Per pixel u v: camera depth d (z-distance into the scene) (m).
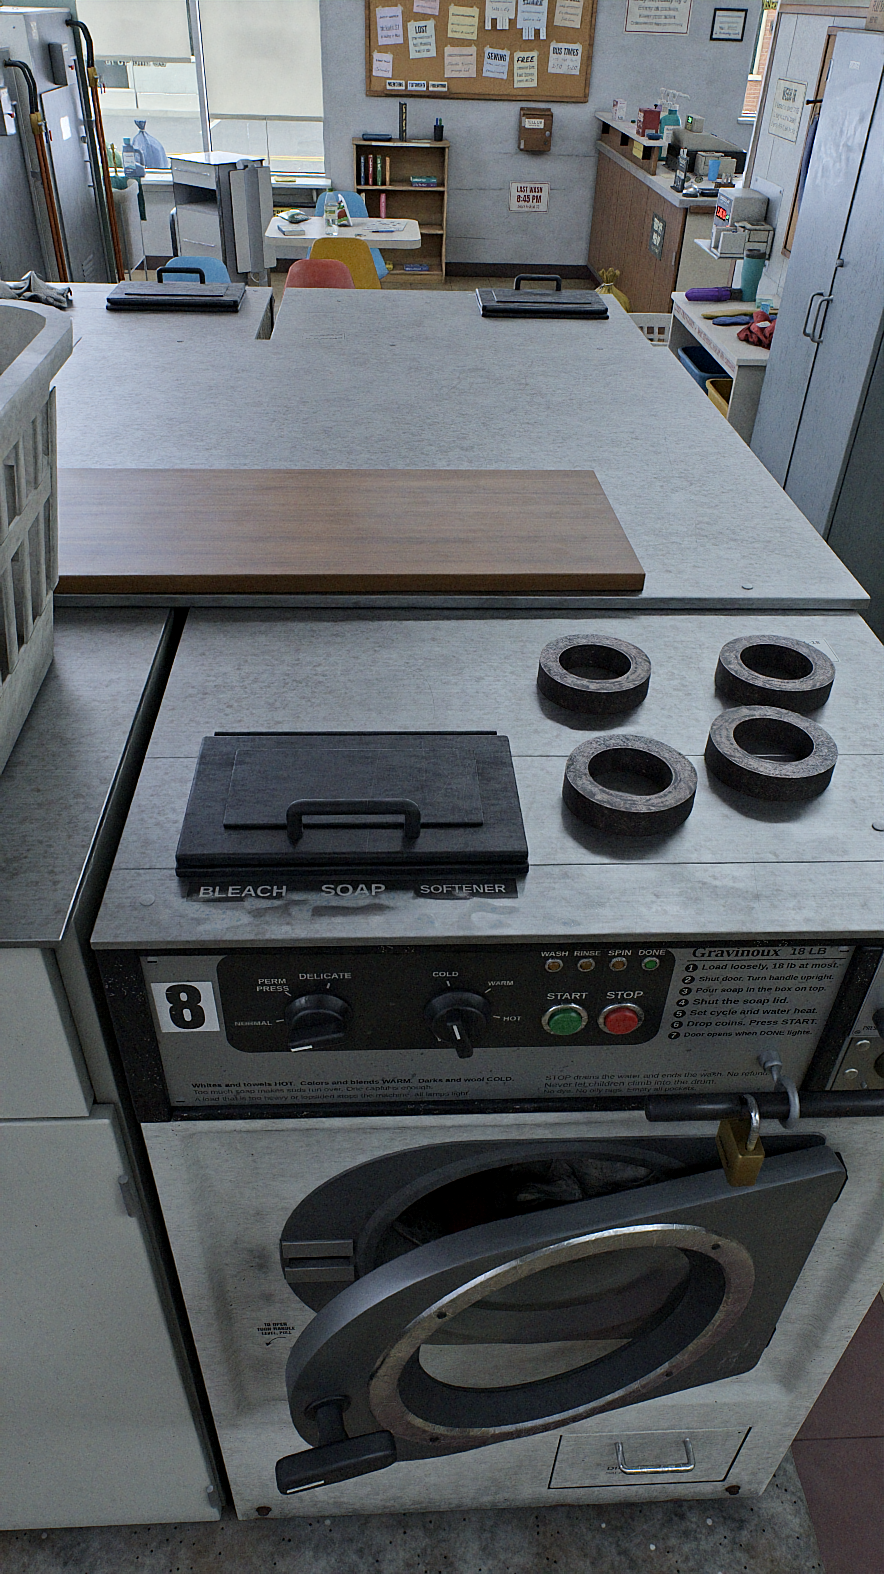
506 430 1.397
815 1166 0.824
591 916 0.685
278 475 1.195
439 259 8.008
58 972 0.708
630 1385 0.978
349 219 5.535
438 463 1.293
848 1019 0.741
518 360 1.665
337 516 1.107
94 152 5.926
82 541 1.040
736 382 3.495
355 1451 0.801
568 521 1.114
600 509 1.143
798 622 1.018
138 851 0.723
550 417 1.445
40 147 4.966
